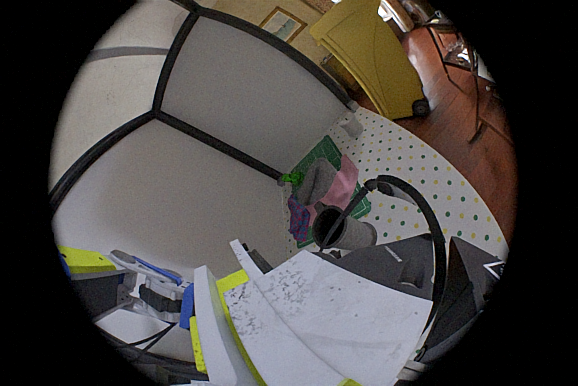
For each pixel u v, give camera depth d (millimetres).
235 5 913
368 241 246
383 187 105
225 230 418
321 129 645
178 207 351
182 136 534
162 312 84
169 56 280
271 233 534
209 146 623
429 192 185
